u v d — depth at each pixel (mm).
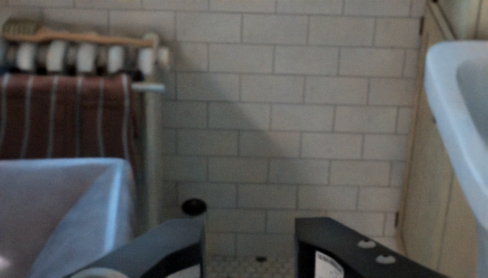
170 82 2170
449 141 1343
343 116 2210
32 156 1944
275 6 2076
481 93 1590
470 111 1587
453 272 1941
